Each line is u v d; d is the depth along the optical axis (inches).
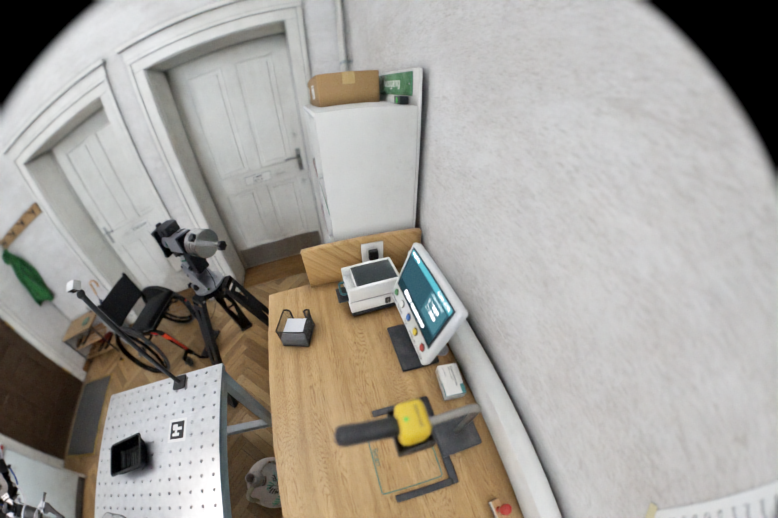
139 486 23.74
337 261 35.18
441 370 27.19
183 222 63.20
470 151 18.72
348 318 33.88
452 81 15.90
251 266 100.60
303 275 94.51
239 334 79.56
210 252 36.54
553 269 14.73
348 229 33.95
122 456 25.75
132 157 40.11
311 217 90.85
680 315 6.55
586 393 13.84
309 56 37.38
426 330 23.11
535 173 13.08
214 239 36.28
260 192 76.38
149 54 21.49
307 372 29.48
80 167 38.62
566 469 16.31
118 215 59.29
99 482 23.11
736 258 3.19
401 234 33.98
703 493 4.81
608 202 8.85
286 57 42.24
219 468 26.07
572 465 15.59
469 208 22.52
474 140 17.50
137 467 24.53
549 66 7.41
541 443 19.58
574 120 8.30
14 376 35.65
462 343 26.73
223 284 46.98
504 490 20.68
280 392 28.13
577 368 14.44
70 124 23.57
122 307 57.44
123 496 22.56
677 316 6.73
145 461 25.43
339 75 23.53
